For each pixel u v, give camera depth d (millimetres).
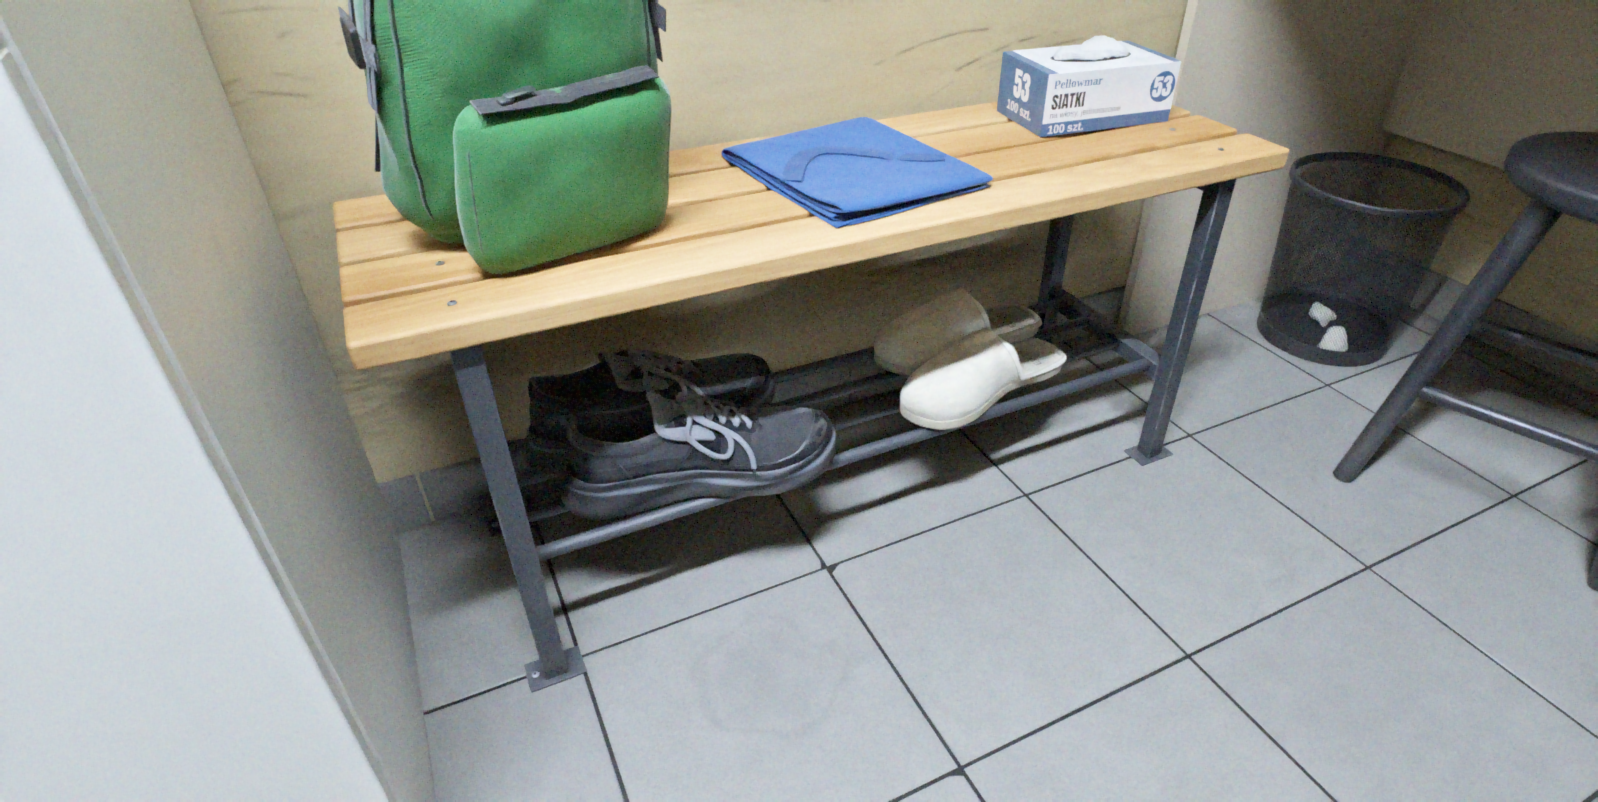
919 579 1085
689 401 951
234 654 533
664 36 974
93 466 442
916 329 1173
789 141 1003
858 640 1007
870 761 883
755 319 1228
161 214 498
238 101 827
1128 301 1523
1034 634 1018
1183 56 1286
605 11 717
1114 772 877
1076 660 988
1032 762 885
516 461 1162
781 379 1186
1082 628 1026
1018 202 904
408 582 1070
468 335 701
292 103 847
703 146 1028
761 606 1046
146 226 465
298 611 555
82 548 460
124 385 429
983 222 887
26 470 429
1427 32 1478
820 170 944
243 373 580
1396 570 1109
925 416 1073
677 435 930
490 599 1050
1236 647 1006
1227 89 1359
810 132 1028
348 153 891
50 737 506
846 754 889
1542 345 1256
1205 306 1626
